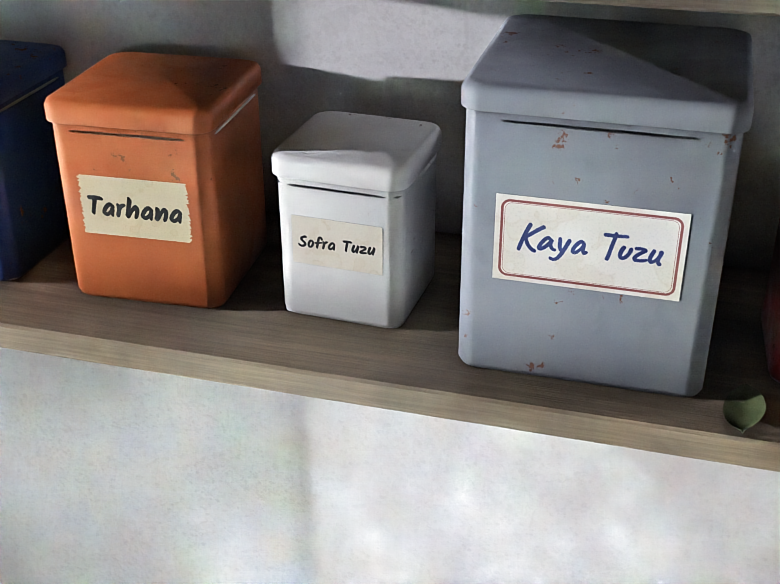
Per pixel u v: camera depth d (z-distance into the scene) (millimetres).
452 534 1108
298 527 1161
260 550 1193
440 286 861
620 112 640
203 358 774
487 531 1093
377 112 912
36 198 875
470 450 1051
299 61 909
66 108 766
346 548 1157
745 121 627
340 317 809
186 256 807
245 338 793
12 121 831
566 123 655
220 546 1207
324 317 815
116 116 760
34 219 876
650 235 674
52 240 906
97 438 1179
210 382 1099
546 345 731
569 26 766
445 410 739
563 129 657
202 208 785
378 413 1060
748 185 856
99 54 957
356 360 767
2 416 1203
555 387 738
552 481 1042
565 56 705
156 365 789
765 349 767
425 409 743
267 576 1209
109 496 1217
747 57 704
